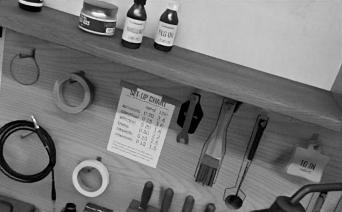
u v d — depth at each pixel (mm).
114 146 1118
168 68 793
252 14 929
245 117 996
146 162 1108
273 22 923
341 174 981
